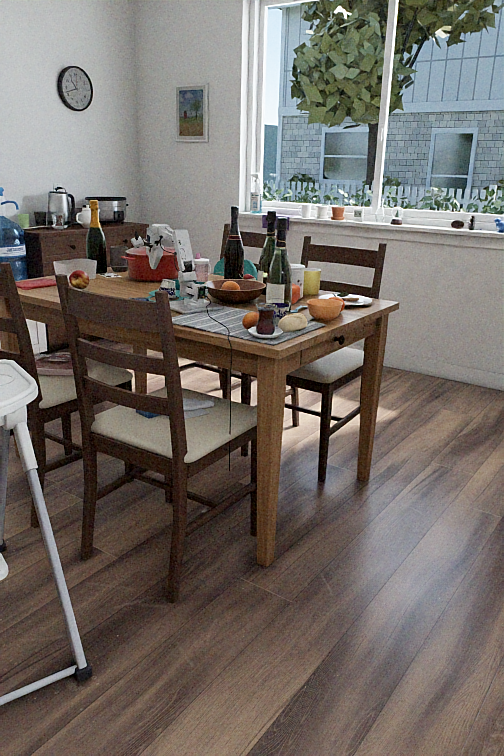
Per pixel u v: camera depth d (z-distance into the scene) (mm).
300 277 2378
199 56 4371
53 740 1413
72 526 2232
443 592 1936
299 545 2154
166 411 1716
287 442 2950
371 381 2455
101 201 4357
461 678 1613
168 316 1581
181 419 1712
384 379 3861
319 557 2092
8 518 2272
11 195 4090
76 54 4275
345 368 2543
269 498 1942
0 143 3957
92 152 4545
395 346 4056
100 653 1663
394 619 1815
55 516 2292
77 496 2431
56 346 4261
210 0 4215
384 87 3781
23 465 1656
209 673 1607
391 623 1799
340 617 1817
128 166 4848
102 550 2099
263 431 1883
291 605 1861
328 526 2272
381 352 2427
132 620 1784
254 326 1919
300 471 2674
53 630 1739
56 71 4177
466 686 1588
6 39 3854
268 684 1578
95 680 1577
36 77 4067
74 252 4128
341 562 2068
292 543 2165
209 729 1449
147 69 4659
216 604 1857
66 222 4213
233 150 4400
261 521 1987
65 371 2306
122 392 1767
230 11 4149
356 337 2254
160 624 1771
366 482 2596
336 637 1740
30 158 4148
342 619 1809
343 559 2084
